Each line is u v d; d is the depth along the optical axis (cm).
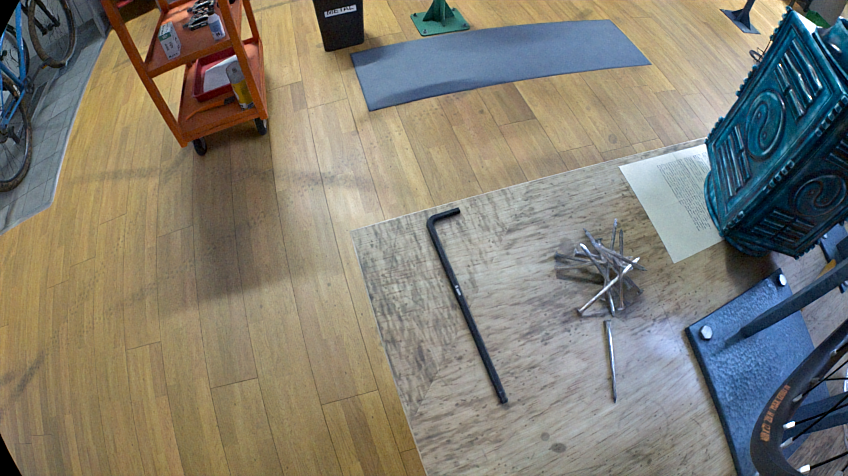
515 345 35.0
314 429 111.0
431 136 161.5
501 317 36.2
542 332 35.6
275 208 145.2
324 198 147.4
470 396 32.9
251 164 154.3
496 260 38.7
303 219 143.3
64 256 132.4
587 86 179.5
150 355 117.3
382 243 39.2
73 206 144.4
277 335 123.9
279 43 191.2
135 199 146.3
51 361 110.3
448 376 33.7
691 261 39.0
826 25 270.0
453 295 37.0
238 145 158.9
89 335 117.8
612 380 33.1
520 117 167.8
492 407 32.5
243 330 124.0
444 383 33.4
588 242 39.8
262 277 132.8
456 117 166.5
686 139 167.9
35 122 175.2
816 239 32.4
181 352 118.9
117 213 143.0
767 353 33.0
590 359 34.4
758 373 32.0
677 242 40.0
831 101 20.1
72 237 136.9
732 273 38.4
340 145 158.7
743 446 28.7
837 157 22.8
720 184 38.9
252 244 138.3
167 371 115.4
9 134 129.7
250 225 141.7
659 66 192.6
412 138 160.8
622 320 36.1
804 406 28.5
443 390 33.2
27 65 204.8
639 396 32.7
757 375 32.0
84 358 113.3
